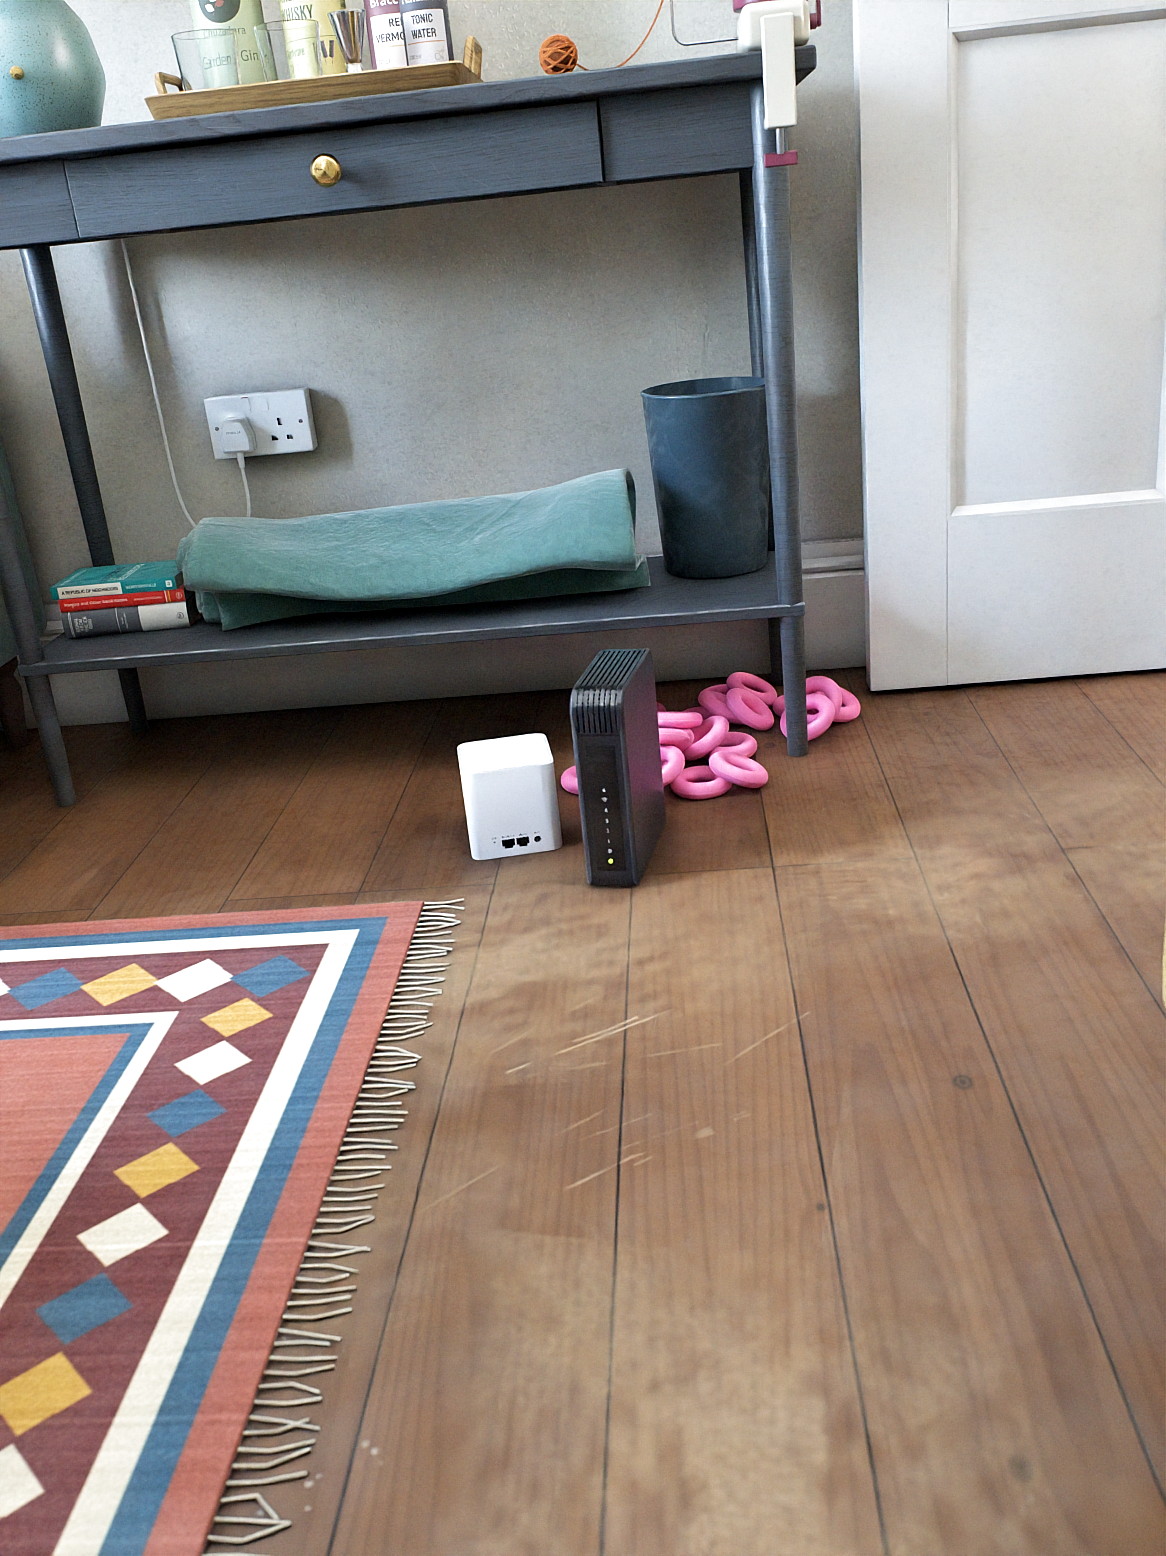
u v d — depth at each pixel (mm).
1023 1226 950
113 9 1831
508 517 1797
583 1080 1161
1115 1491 754
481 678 2128
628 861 1466
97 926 1507
